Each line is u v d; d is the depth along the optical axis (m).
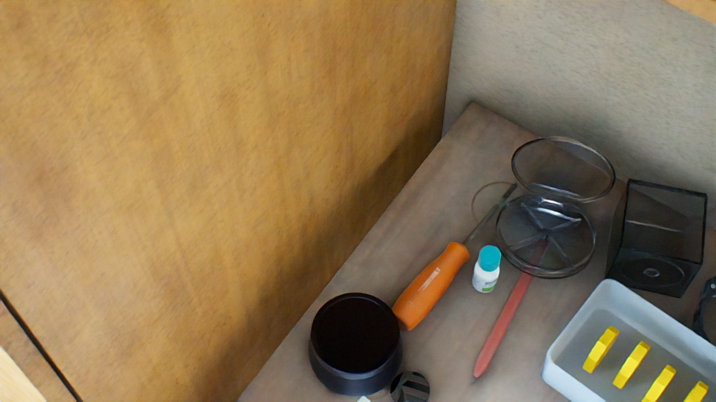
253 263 0.923
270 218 0.903
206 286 0.856
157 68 0.617
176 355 0.876
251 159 0.804
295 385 0.939
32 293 0.624
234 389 1.061
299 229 0.983
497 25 1.040
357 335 0.898
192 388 0.952
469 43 1.092
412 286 0.961
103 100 0.585
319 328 0.904
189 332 0.875
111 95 0.589
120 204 0.662
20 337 0.643
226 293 0.903
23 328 0.663
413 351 0.953
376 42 0.908
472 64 1.117
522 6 0.994
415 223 1.031
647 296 0.976
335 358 0.887
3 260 0.580
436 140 1.248
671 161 1.027
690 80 0.926
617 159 1.081
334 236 1.090
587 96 1.034
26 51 0.505
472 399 0.925
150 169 0.673
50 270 0.629
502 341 0.955
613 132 1.051
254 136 0.787
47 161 0.568
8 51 0.494
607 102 1.021
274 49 0.740
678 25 0.885
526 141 1.082
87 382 0.753
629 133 1.036
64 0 0.510
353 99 0.931
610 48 0.960
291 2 0.726
